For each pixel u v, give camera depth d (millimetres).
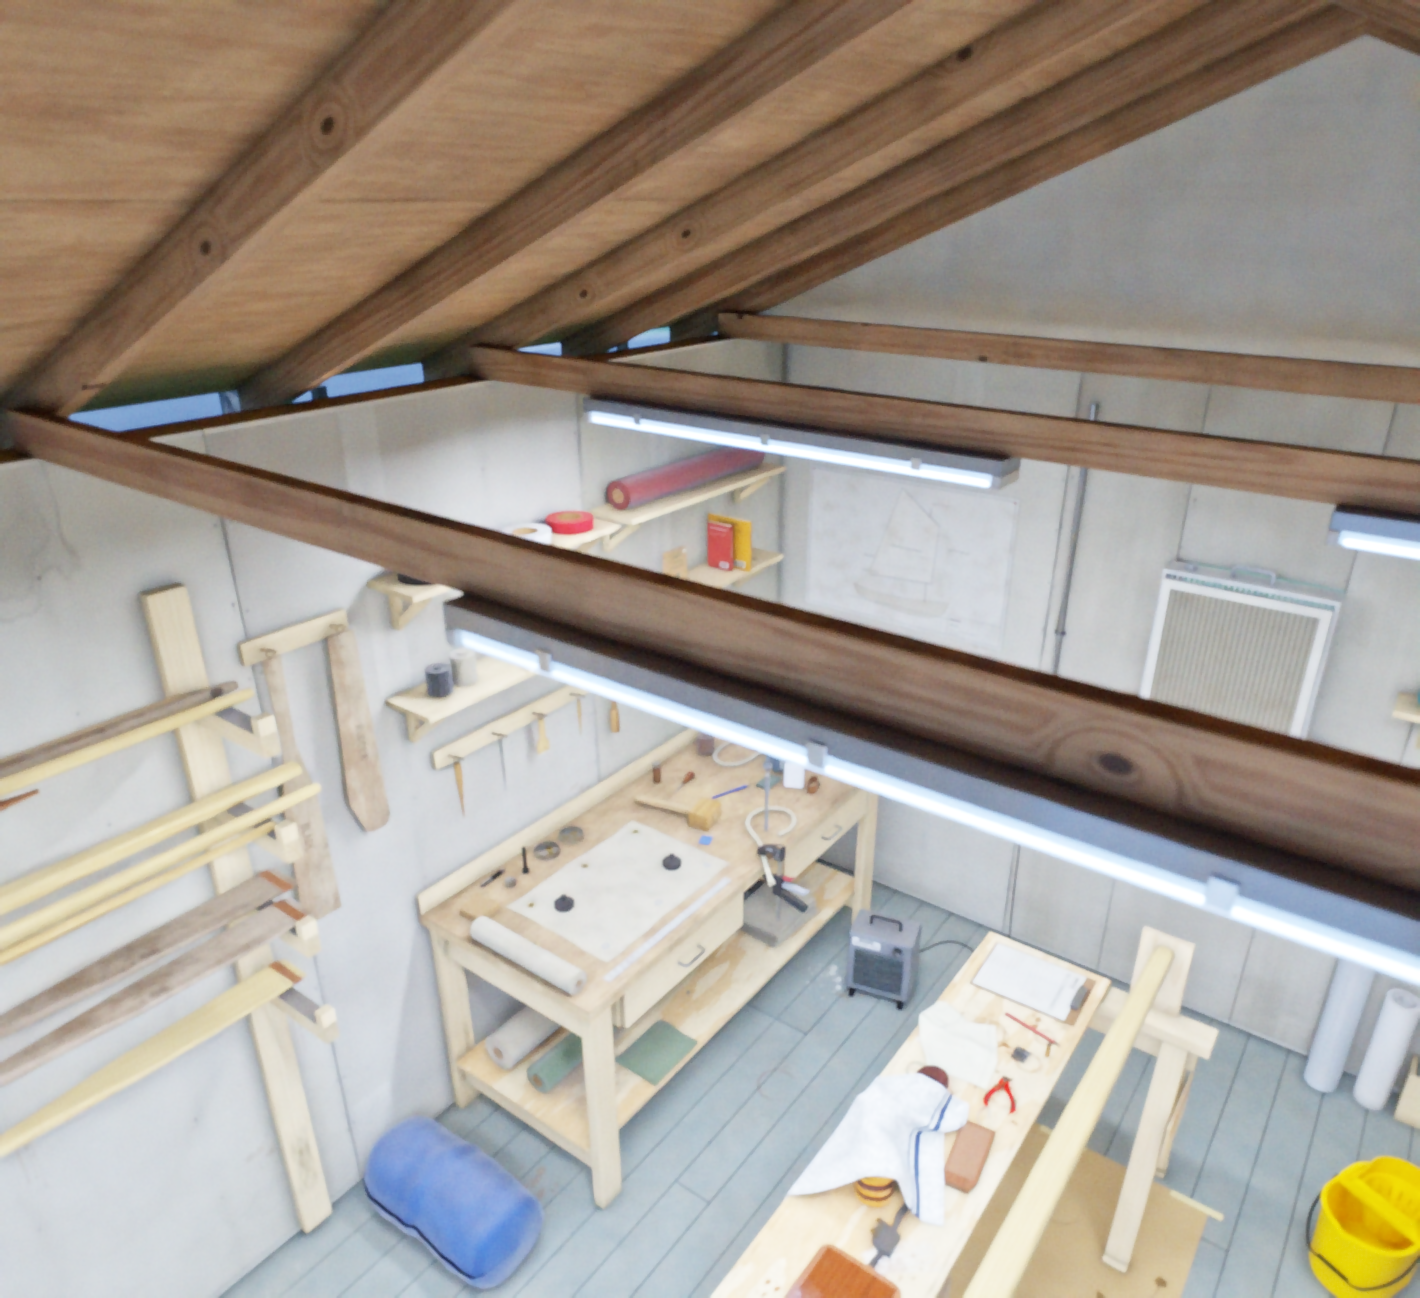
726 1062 3859
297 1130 3055
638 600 1206
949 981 4264
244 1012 2633
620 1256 3151
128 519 2272
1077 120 2464
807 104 1997
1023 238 3499
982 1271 2042
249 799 2693
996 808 969
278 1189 3105
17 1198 2450
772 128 2071
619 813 3826
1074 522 3704
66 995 2279
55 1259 2569
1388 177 2873
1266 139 3008
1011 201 3481
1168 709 899
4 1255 2459
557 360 2806
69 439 1961
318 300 2207
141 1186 2718
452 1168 3140
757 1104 3682
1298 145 2968
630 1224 3249
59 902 2105
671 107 1694
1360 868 828
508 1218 3008
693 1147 3514
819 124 2148
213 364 2435
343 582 2762
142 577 2328
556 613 1300
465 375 3079
